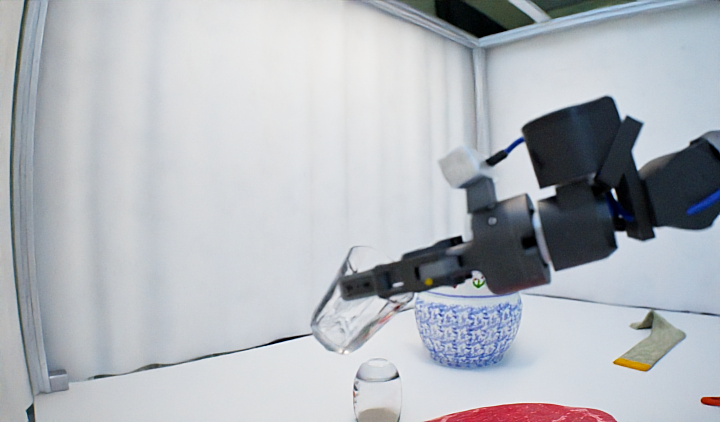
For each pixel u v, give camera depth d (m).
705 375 0.548
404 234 1.139
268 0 0.847
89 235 0.628
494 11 3.254
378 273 0.315
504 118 1.320
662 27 0.923
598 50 1.067
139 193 0.694
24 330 0.515
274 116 0.875
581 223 0.279
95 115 0.627
